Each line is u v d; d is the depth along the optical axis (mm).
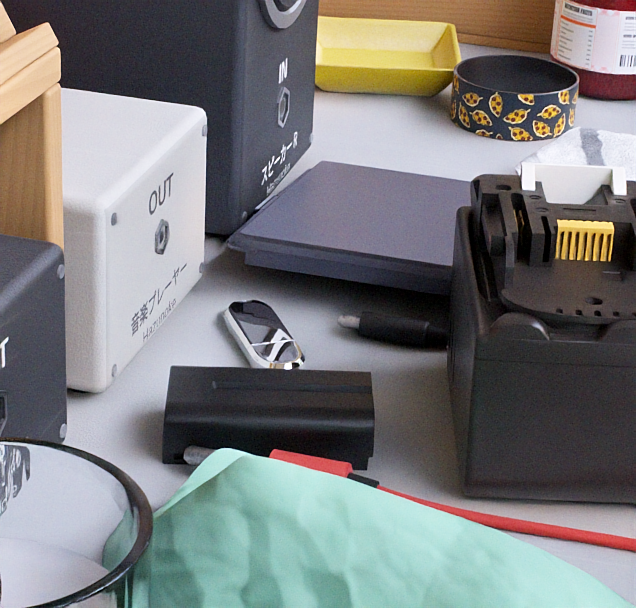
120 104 689
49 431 582
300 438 597
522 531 571
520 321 552
